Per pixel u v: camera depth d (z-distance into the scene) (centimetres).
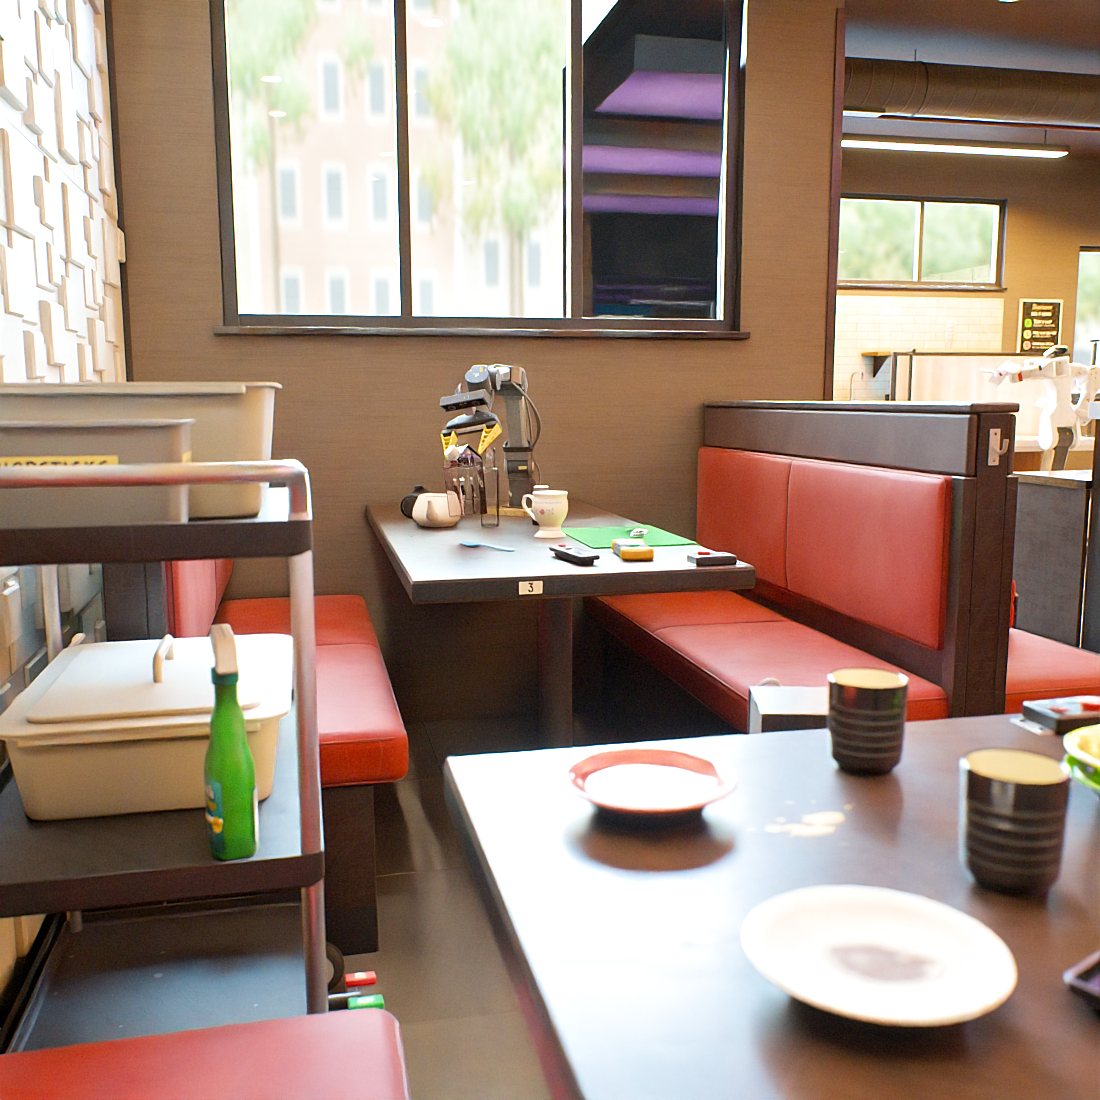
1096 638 452.9
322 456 341.3
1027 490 490.7
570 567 218.1
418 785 301.8
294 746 168.8
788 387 373.4
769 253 365.0
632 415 362.2
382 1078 100.4
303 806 123.3
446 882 241.5
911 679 238.6
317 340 336.0
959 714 230.2
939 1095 53.4
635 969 65.2
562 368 354.6
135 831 135.9
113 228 299.3
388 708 219.2
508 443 313.8
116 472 107.8
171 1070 100.8
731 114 360.0
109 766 138.8
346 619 304.5
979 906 73.1
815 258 369.0
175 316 325.8
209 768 126.5
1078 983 59.7
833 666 249.7
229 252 330.9
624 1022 59.7
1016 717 115.8
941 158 847.3
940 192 851.1
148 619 190.1
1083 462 914.9
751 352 368.5
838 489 269.5
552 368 353.9
